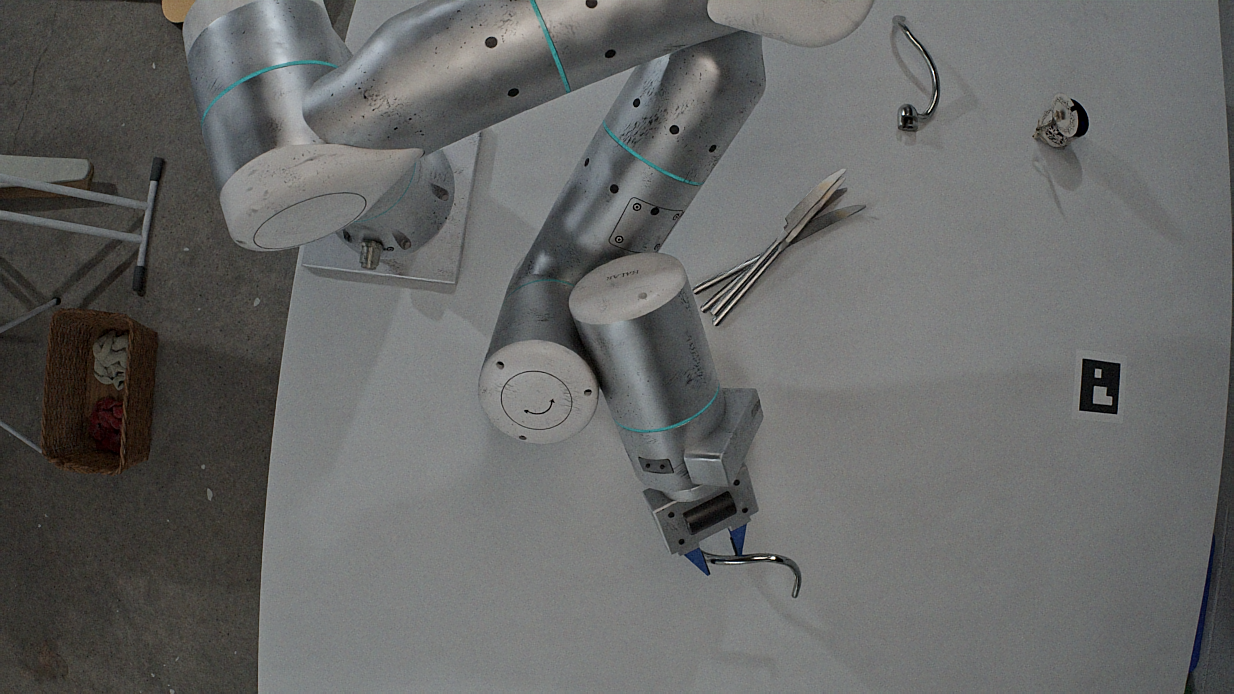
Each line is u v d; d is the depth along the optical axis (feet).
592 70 1.710
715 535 2.948
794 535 2.949
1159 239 3.042
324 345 2.985
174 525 5.865
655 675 2.910
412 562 2.933
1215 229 3.050
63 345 5.589
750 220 3.028
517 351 2.053
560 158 3.039
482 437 2.967
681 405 2.114
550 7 1.588
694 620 2.926
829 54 3.078
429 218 2.888
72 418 5.740
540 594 2.929
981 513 2.958
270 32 1.613
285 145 1.582
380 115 1.624
